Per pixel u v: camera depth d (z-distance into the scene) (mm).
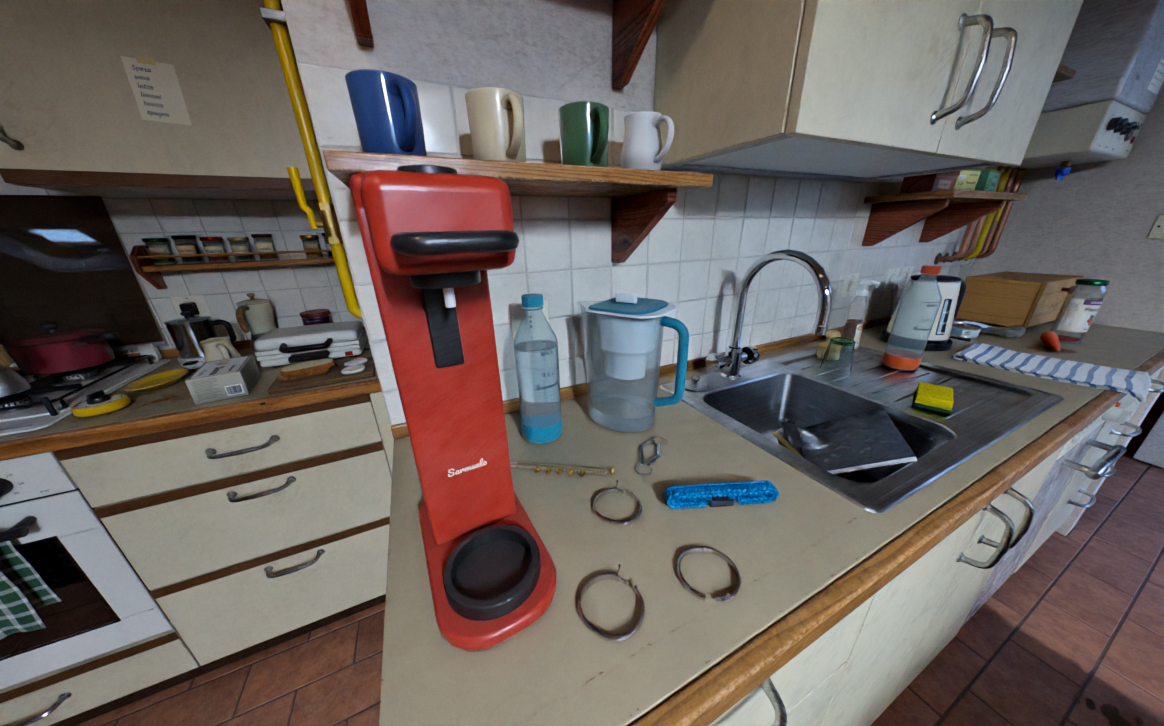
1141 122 1150
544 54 601
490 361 384
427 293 323
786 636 341
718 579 399
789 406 971
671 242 832
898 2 483
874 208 1122
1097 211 1299
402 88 393
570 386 833
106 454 788
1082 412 727
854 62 483
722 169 789
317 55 483
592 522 481
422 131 454
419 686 310
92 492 798
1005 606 1236
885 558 419
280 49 571
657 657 327
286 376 930
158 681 987
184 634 978
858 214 1111
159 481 845
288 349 1025
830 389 874
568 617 363
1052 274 1381
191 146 861
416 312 331
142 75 794
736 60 533
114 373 982
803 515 484
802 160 735
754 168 820
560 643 340
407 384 347
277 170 941
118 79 782
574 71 630
